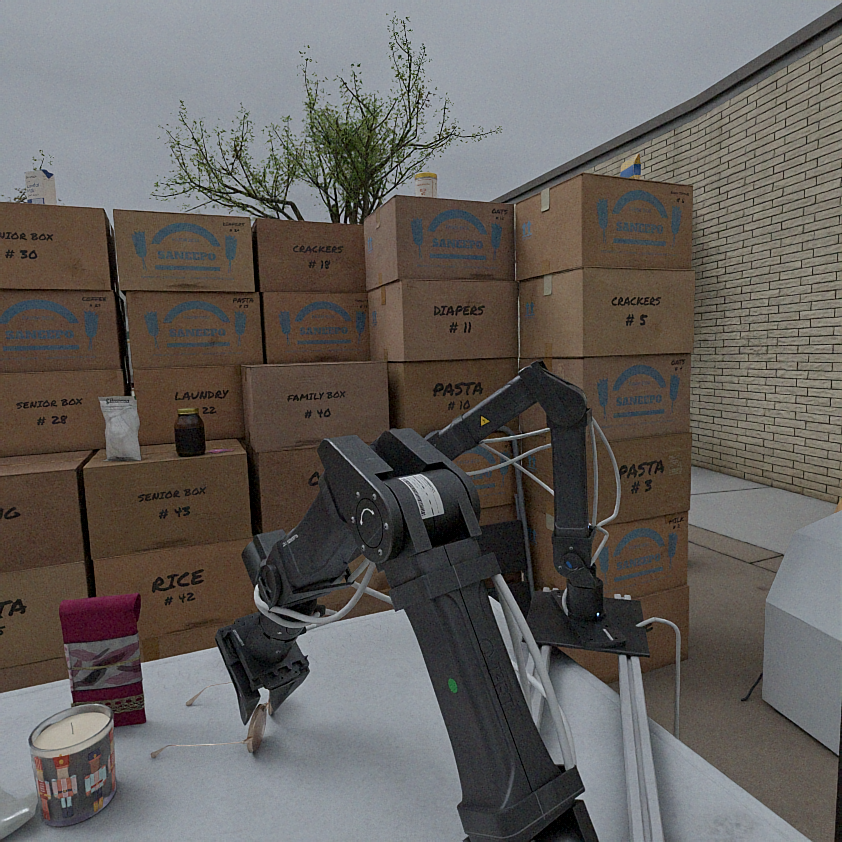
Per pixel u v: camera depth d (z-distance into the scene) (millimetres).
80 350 2161
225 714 816
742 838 586
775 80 4663
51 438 2137
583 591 959
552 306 2085
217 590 2009
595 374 1979
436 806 639
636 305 2006
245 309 2386
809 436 4531
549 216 2056
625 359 2027
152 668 943
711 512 4227
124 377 2284
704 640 2404
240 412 2397
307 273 2469
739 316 5178
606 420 2016
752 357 5044
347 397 2128
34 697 871
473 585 430
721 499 4572
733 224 5176
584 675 886
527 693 476
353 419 2145
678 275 2070
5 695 879
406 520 421
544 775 390
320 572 593
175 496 1928
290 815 633
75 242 2119
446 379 2216
